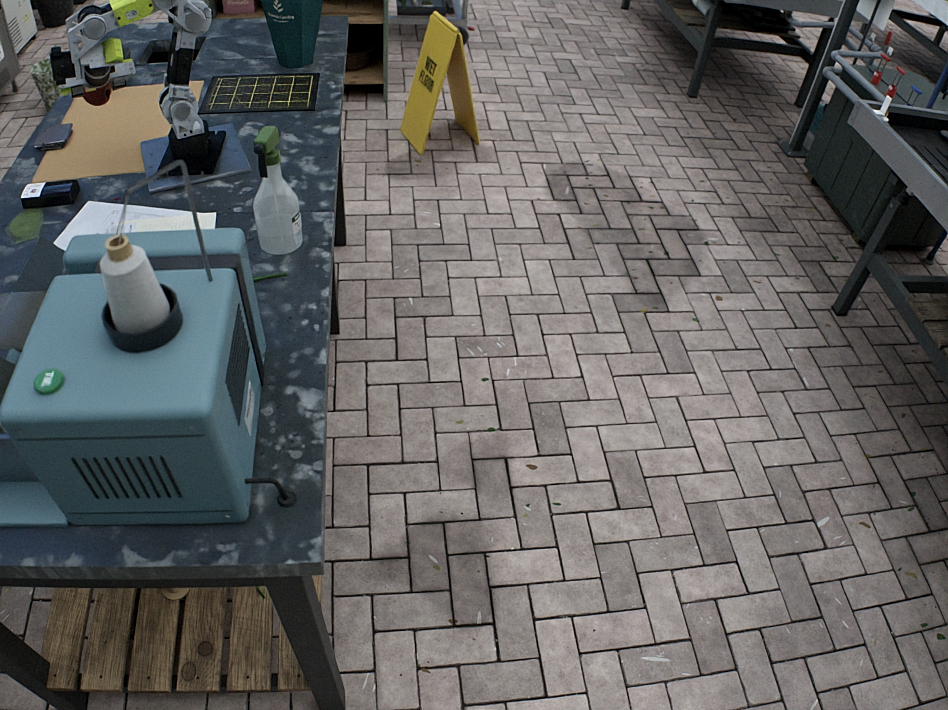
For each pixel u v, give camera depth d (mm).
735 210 3165
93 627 1420
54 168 1447
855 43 5142
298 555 890
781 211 3206
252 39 1967
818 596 1866
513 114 3592
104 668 1362
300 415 1045
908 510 2089
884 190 2835
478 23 4459
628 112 3737
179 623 1670
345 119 3433
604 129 3574
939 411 2402
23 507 874
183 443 762
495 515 1979
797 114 3992
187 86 1352
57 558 843
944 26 4120
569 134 3498
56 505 883
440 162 3208
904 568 1940
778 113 3966
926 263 3053
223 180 1448
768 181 3386
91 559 850
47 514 872
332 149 1560
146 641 1418
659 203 3140
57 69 1181
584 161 3327
